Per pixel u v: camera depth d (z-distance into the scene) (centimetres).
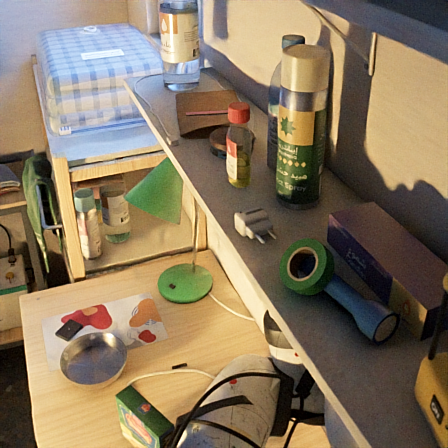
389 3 35.0
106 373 115.7
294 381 76.9
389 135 71.6
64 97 144.9
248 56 111.0
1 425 190.1
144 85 120.0
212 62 132.1
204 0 130.4
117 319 132.3
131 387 99.4
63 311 134.1
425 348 53.7
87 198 147.7
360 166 79.2
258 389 73.7
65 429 103.4
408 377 50.4
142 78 123.5
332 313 58.4
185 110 106.7
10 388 206.0
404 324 56.7
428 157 65.0
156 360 121.2
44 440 100.7
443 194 63.5
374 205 70.1
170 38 111.5
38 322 130.1
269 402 73.5
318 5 40.7
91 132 152.1
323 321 57.3
